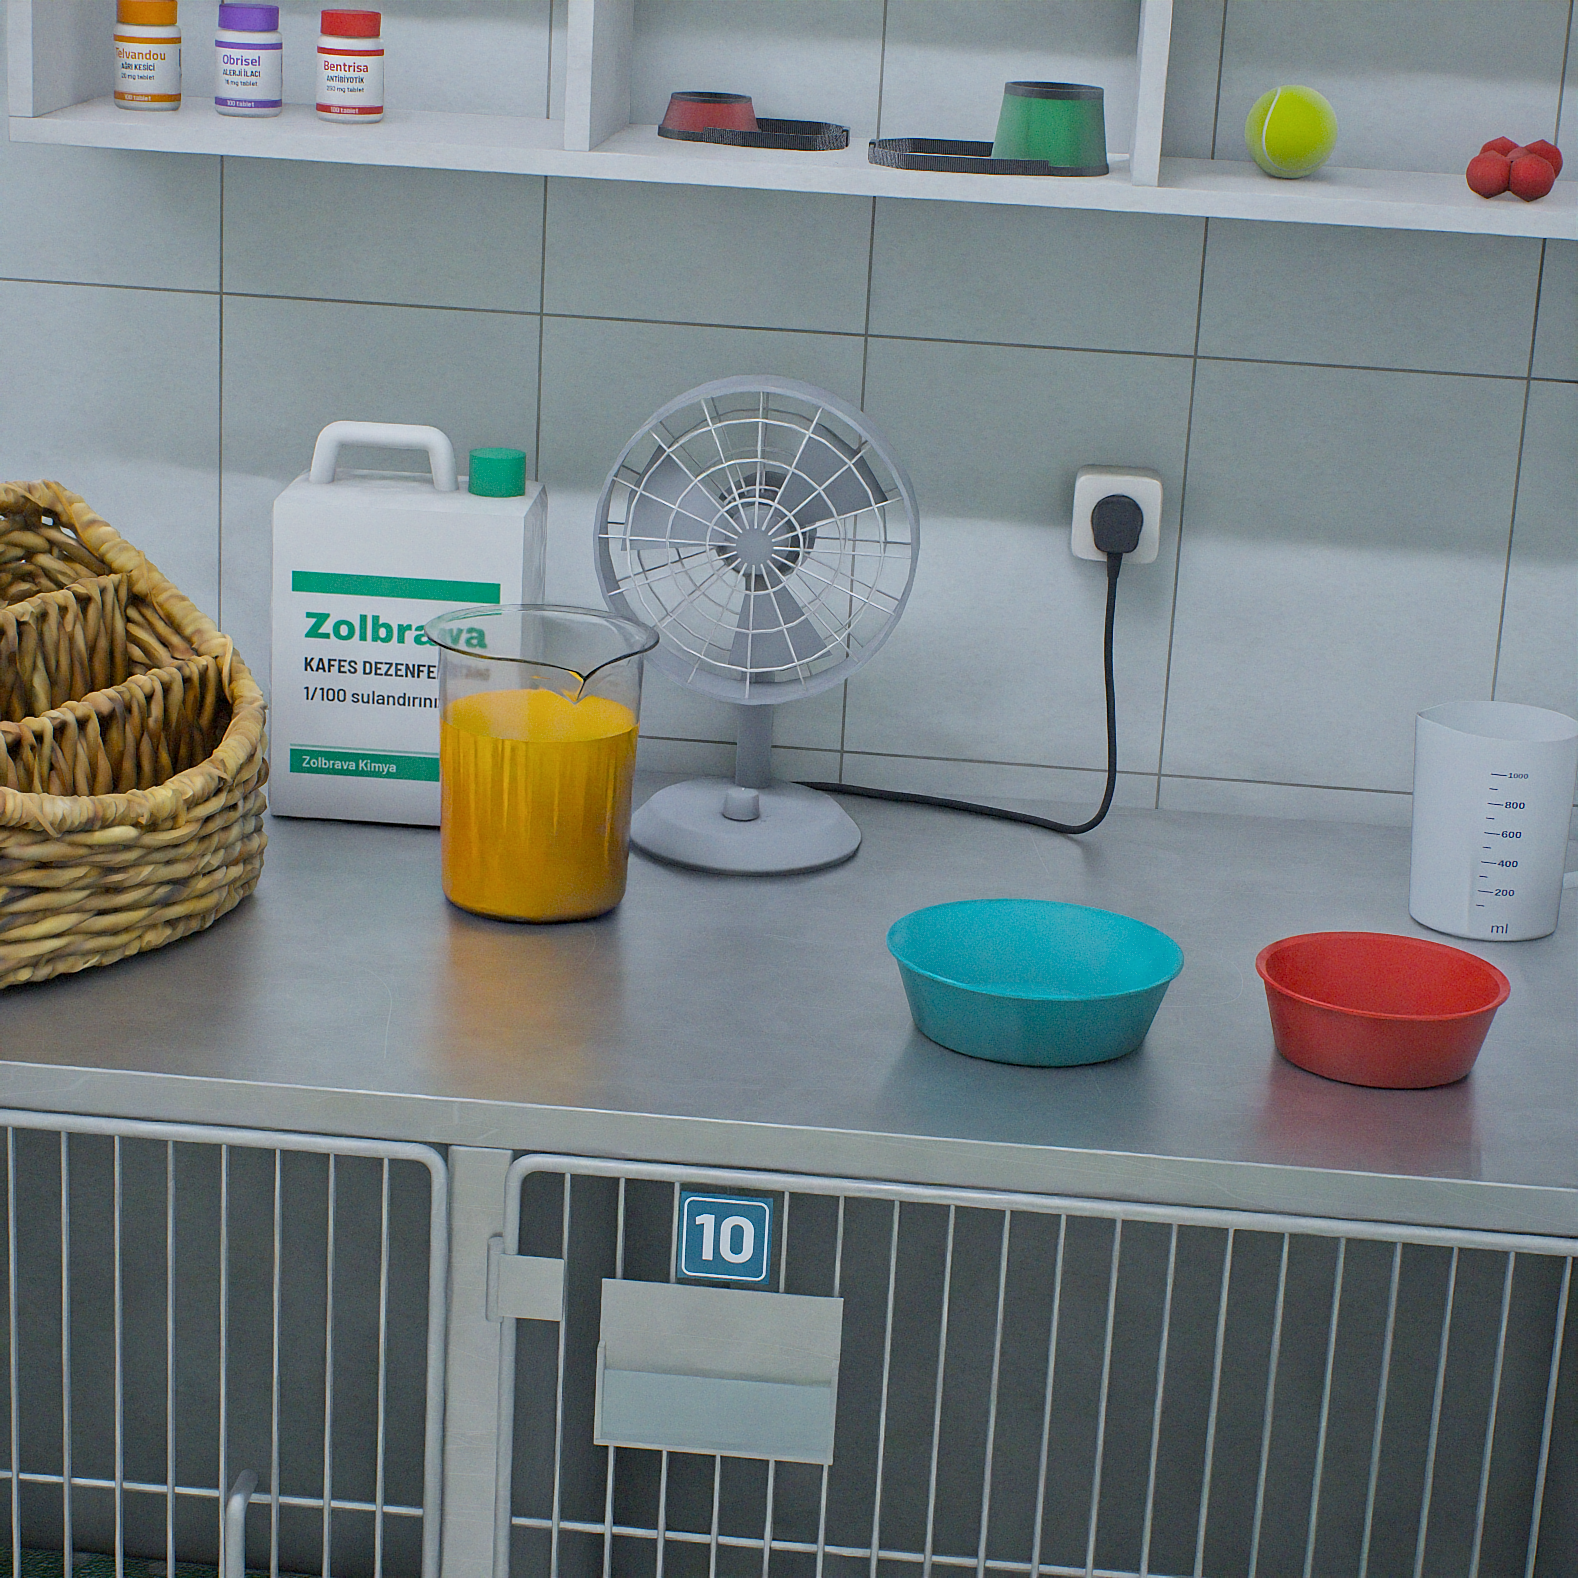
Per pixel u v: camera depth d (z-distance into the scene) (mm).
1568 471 2598
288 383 2667
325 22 2470
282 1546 2931
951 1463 2854
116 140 2411
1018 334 2606
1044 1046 2122
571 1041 2136
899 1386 2839
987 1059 2138
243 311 2654
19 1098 2061
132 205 2639
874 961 2311
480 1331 2076
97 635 2374
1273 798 2689
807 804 2560
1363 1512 2833
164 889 2234
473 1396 2089
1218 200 2355
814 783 2691
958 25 2547
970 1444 2848
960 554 2657
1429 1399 2800
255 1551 2935
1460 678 2650
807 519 2484
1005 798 2700
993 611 2667
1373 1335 2789
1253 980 2314
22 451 2701
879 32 2553
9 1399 2915
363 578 2486
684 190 2598
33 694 2329
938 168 2377
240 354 2664
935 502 2648
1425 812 2430
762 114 2577
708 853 2478
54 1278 2880
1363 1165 2009
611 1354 2054
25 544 2408
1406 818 2684
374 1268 2851
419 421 2666
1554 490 2603
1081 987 2262
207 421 2681
